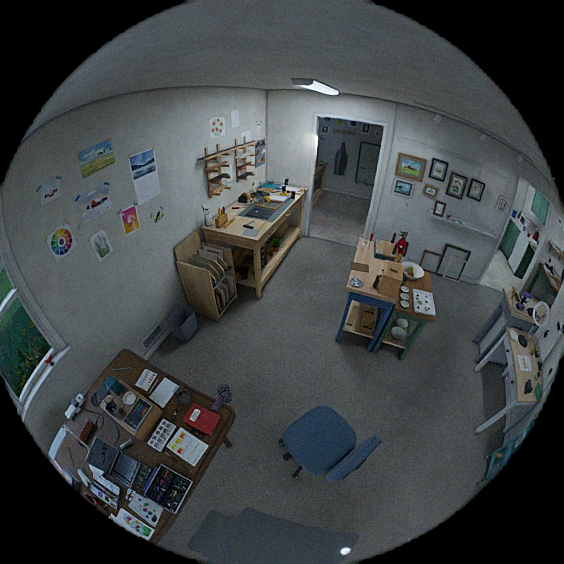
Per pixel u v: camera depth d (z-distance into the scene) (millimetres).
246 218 2849
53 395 1200
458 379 2142
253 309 2964
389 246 2485
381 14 197
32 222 930
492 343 2031
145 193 1815
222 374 2280
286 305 3028
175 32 334
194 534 1043
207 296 2580
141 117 1462
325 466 1257
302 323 2813
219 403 1331
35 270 1032
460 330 2679
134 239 1855
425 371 2271
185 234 2488
